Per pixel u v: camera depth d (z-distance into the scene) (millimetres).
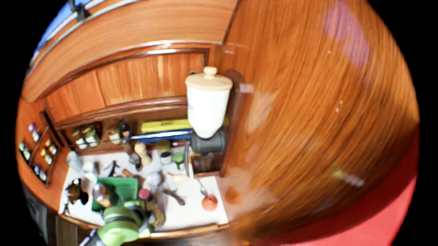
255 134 213
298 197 121
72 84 242
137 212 205
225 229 482
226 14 201
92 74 276
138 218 180
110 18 111
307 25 70
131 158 500
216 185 545
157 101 447
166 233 332
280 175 156
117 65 316
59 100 231
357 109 52
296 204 123
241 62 223
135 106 424
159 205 437
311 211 98
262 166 199
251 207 242
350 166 61
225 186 420
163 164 585
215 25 232
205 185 539
